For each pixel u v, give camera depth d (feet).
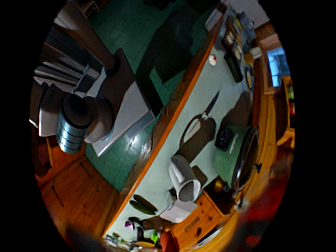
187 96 0.976
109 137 0.952
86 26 0.192
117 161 3.826
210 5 3.488
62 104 0.234
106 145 0.958
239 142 0.621
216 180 1.151
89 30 0.242
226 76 1.036
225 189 0.712
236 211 0.643
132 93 0.952
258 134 0.524
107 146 0.962
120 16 2.962
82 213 1.110
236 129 0.769
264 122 0.732
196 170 1.089
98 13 2.412
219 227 0.655
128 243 1.169
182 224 0.992
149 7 3.152
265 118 0.711
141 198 1.024
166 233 1.066
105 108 0.791
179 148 1.019
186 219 1.009
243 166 0.492
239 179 0.508
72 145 0.336
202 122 1.031
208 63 0.975
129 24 3.182
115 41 3.208
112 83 0.902
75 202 1.125
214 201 0.874
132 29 3.265
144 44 3.482
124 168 3.906
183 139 1.015
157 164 1.002
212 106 1.019
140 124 3.019
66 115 0.257
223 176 0.789
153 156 0.986
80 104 0.413
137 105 0.973
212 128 1.063
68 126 0.271
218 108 1.052
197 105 1.002
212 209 0.785
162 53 3.650
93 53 0.438
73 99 0.341
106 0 2.080
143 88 3.706
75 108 0.346
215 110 1.047
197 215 0.915
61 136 0.236
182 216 0.842
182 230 0.905
